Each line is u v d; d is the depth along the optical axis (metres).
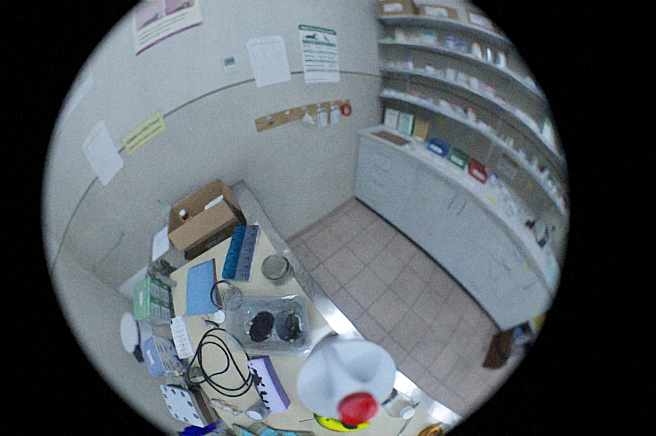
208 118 0.559
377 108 1.178
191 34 0.214
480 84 0.299
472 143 0.653
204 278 0.433
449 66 0.431
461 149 0.778
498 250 0.426
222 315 0.349
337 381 0.091
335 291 1.161
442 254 0.956
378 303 1.018
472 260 0.665
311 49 0.572
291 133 0.891
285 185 1.114
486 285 0.520
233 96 0.564
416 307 0.899
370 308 1.004
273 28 0.392
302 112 0.823
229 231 0.588
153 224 0.616
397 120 1.125
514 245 0.286
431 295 0.923
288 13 0.340
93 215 0.254
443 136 0.882
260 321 0.332
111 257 0.409
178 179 0.621
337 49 0.630
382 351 0.144
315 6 0.335
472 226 0.629
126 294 0.513
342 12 0.403
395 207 1.283
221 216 0.538
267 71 0.565
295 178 1.131
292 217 1.371
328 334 0.305
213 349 0.267
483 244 0.555
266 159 0.900
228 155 0.740
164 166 0.533
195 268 0.461
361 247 1.415
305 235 1.600
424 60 0.572
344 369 0.107
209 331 0.304
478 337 0.381
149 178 0.498
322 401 0.078
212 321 0.327
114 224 0.400
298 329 0.316
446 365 0.385
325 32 0.509
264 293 0.404
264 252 0.505
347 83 0.853
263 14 0.301
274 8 0.288
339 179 1.462
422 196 0.970
